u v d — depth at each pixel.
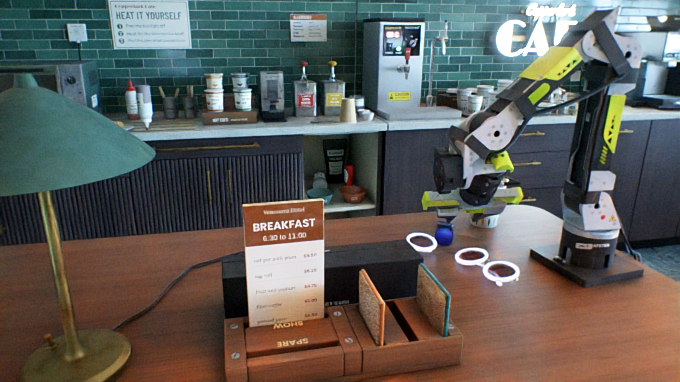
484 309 0.777
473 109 2.516
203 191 2.290
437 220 1.149
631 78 0.791
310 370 0.597
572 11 2.983
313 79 2.833
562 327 0.729
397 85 2.584
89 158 0.492
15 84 0.518
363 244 0.798
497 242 1.028
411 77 2.588
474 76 3.048
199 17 2.601
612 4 3.109
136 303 0.793
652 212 2.932
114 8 2.495
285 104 2.840
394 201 2.525
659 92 2.961
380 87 2.567
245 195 2.344
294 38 2.736
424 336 0.633
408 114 2.433
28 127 0.482
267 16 2.675
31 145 0.471
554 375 0.626
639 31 3.210
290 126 2.261
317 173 2.816
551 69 0.766
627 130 2.692
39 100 0.510
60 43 2.493
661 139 2.785
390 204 2.525
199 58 2.662
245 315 0.712
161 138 2.133
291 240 0.632
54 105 0.515
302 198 2.431
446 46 2.950
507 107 0.782
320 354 0.597
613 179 0.846
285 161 2.335
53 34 2.474
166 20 2.565
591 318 0.752
